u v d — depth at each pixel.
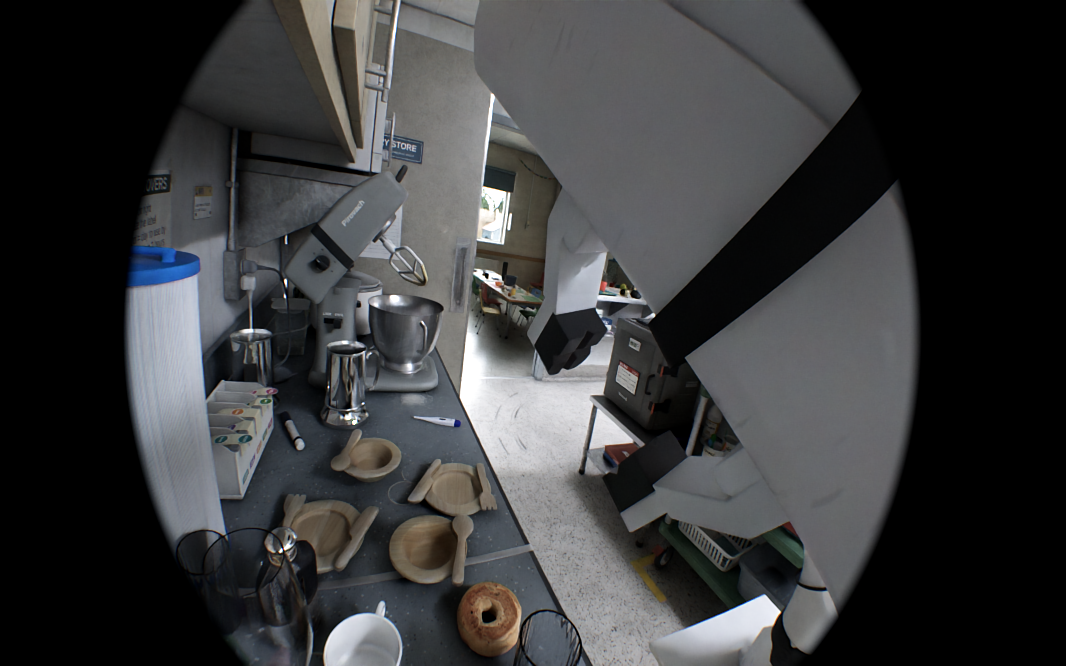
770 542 1.234
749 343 0.053
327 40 0.240
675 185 0.060
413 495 0.602
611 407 2.186
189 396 0.330
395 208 0.873
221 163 0.743
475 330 5.010
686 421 2.084
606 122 0.069
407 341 0.932
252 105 0.526
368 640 0.369
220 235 0.785
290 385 0.878
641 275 0.068
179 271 0.296
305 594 0.348
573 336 0.102
